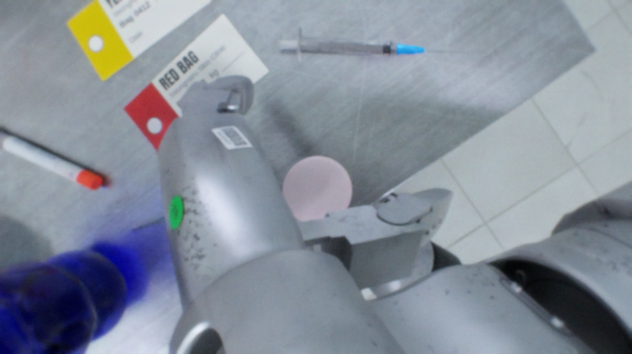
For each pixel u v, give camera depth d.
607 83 0.979
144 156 0.290
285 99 0.271
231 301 0.084
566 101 0.997
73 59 0.288
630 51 0.964
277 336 0.074
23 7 0.288
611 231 0.107
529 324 0.083
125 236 0.300
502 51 0.250
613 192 0.123
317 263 0.095
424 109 0.260
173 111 0.281
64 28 0.286
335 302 0.083
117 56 0.281
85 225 0.303
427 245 0.409
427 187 1.068
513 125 1.021
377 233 0.136
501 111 0.254
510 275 0.126
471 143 1.040
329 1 0.260
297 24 0.264
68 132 0.296
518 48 0.248
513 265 0.123
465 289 0.092
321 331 0.074
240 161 0.121
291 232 0.112
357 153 0.270
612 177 1.005
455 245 1.078
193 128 0.133
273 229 0.109
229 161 0.120
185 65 0.275
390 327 0.086
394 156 0.267
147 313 0.306
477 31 0.250
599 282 0.089
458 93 0.256
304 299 0.081
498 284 0.095
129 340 0.311
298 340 0.072
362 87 0.264
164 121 0.282
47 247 0.310
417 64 0.258
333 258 0.103
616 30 0.962
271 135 0.276
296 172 0.200
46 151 0.300
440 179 1.061
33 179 0.304
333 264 0.099
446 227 1.075
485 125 0.257
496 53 0.250
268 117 0.275
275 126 0.275
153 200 0.293
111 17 0.278
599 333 0.099
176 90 0.278
